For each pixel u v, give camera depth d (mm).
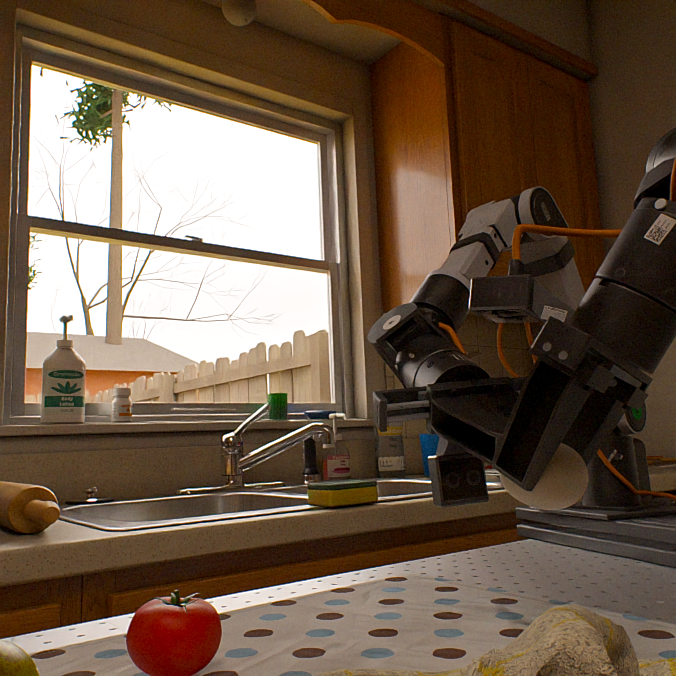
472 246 731
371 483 1037
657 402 1926
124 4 1591
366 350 1852
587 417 441
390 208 1916
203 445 1529
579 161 2064
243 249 1754
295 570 920
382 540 1042
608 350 378
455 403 503
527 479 387
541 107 1973
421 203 1811
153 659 402
